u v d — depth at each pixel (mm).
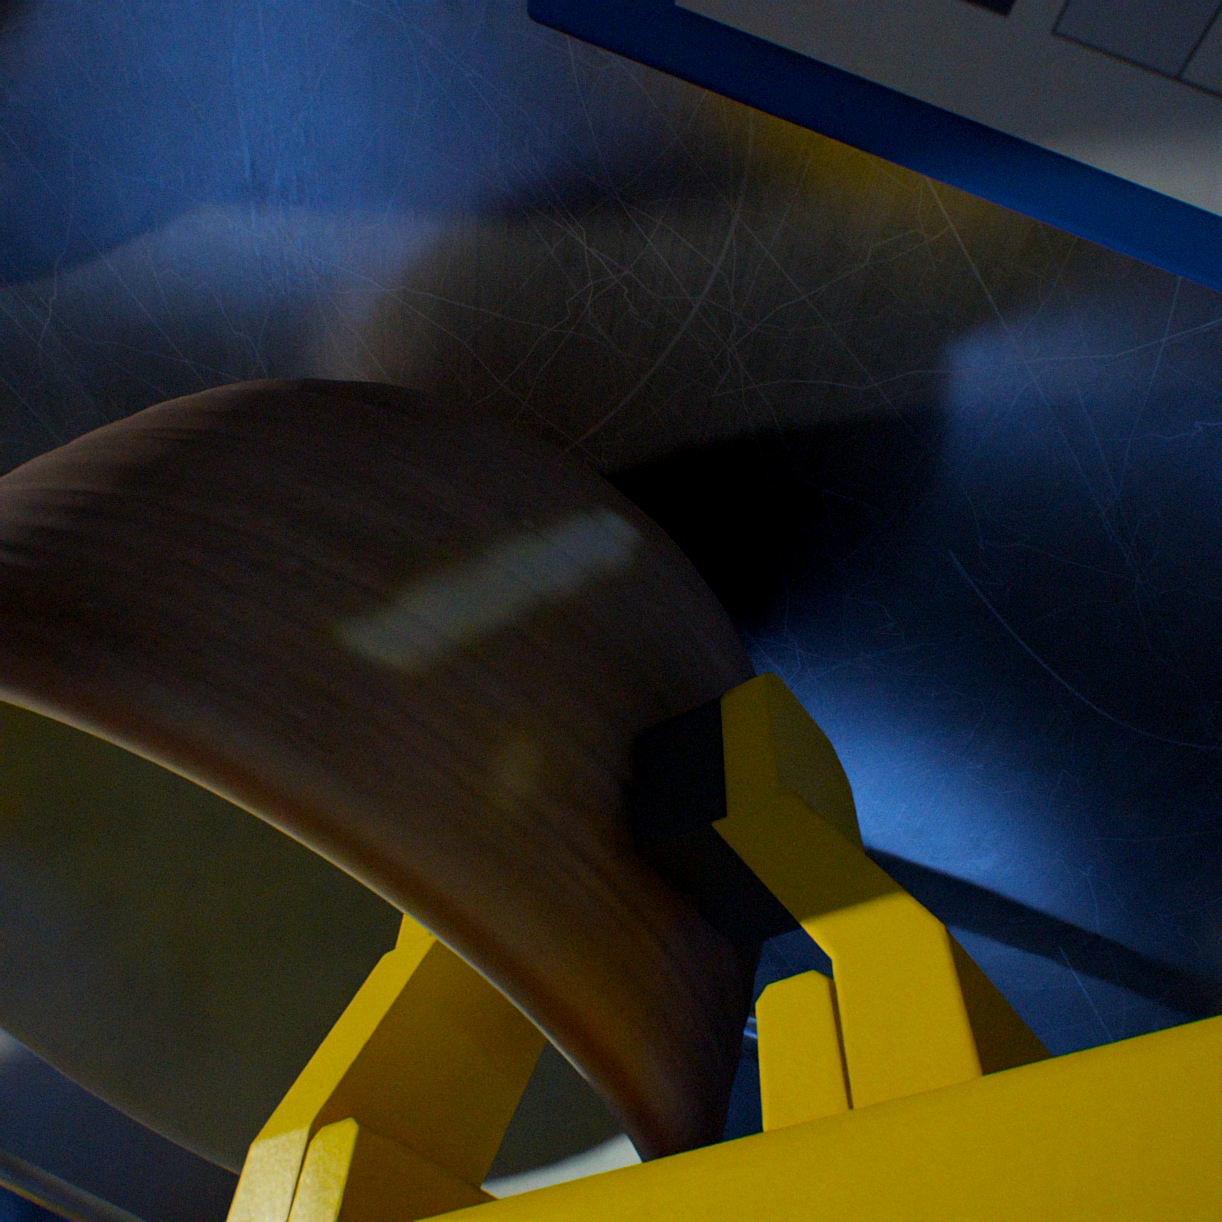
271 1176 82
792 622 162
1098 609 140
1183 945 179
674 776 89
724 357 135
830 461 140
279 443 103
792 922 91
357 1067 86
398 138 131
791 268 124
